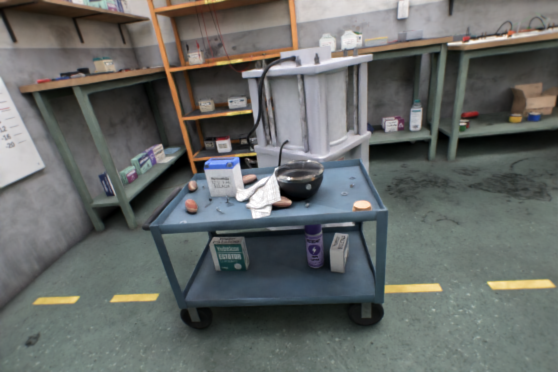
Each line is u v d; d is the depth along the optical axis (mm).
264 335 1066
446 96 2581
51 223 1677
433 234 1466
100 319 1238
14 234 1468
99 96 2142
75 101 1917
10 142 1460
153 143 2827
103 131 2156
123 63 2455
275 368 949
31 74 1624
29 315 1314
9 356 1126
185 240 1709
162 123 2848
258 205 962
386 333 1011
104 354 1080
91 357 1075
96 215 1903
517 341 928
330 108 1277
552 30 1955
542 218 1470
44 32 1726
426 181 1990
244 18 2444
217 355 1018
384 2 2316
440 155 2366
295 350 997
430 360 909
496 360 884
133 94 2563
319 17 2397
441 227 1509
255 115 1426
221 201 1048
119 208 2234
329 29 2428
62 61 1839
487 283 1149
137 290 1372
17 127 1501
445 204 1701
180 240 1716
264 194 966
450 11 2299
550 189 1702
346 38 2155
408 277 1230
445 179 1981
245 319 1141
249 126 2844
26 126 1573
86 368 1037
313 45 2490
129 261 1591
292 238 1328
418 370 887
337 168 1186
